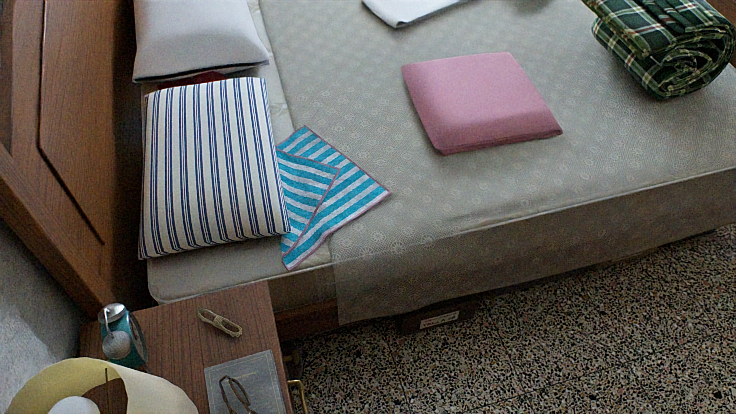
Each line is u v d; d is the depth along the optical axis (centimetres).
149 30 157.7
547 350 161.5
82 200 106.0
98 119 129.2
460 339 163.6
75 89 116.5
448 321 165.0
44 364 87.4
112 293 110.8
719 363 158.8
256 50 159.2
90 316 105.1
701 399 152.3
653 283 175.6
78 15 130.6
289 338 139.5
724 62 152.8
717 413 149.8
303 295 131.8
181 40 155.2
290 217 130.2
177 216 118.3
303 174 138.5
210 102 139.0
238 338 101.3
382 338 163.7
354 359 159.6
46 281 95.1
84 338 101.0
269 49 172.0
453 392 153.7
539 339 163.6
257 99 142.7
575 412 150.2
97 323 102.9
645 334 164.6
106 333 89.5
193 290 119.1
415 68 161.6
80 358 64.4
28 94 92.1
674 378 156.1
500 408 150.9
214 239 119.9
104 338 89.0
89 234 107.6
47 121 96.6
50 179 93.9
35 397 66.3
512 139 145.7
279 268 122.5
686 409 150.6
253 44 159.1
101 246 113.2
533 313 168.9
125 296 121.9
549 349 161.7
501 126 146.5
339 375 156.6
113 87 153.0
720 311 169.4
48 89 100.4
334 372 157.1
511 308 170.0
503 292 171.0
